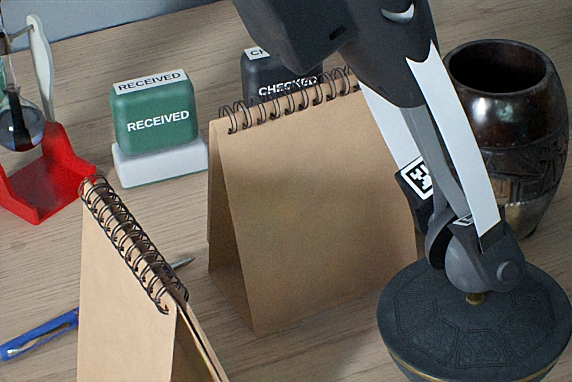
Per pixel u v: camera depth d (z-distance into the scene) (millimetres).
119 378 624
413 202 607
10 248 787
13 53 981
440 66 505
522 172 714
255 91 827
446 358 617
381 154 710
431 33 498
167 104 802
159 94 797
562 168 740
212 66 948
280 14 466
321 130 686
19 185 836
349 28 486
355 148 701
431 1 1010
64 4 997
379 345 701
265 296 708
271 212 690
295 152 684
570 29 965
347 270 728
